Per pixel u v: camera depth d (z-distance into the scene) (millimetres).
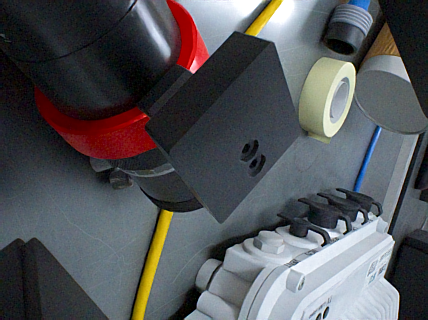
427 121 417
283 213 359
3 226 181
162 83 145
